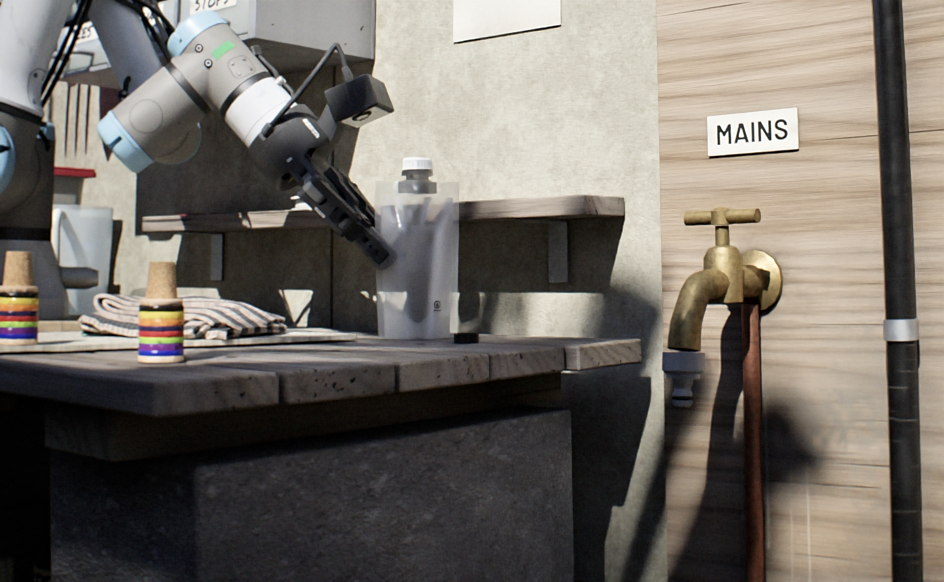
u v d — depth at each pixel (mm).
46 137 1167
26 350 832
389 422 907
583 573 1100
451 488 883
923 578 896
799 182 1001
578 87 1171
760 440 977
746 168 1032
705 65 1068
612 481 1094
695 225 984
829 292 974
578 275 1144
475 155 1237
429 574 853
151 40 1299
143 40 1199
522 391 1044
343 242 1337
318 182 1046
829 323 970
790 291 994
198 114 1105
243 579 716
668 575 1027
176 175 1540
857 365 952
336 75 1376
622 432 1095
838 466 950
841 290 968
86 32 1398
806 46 1013
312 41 1263
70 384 707
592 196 1078
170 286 800
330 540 779
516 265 1189
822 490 955
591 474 1109
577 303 1141
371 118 1133
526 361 936
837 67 994
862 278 959
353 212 1061
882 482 926
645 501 1071
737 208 1032
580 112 1166
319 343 1022
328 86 1382
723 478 1008
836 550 941
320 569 769
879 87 936
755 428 975
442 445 881
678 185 1069
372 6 1344
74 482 777
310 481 772
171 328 790
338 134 1118
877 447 933
